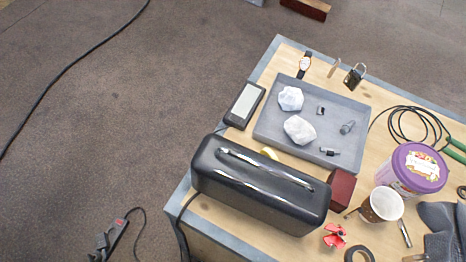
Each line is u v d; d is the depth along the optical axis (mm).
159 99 1610
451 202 715
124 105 1570
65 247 1220
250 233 641
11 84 1561
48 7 1849
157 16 1908
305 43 1927
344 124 777
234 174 539
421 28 2115
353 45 1963
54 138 1442
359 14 2121
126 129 1504
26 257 1189
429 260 633
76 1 1899
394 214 636
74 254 1211
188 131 1535
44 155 1396
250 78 844
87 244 1234
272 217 576
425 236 668
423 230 683
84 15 1848
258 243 633
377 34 2038
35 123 1469
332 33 1998
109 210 1308
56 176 1355
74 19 1824
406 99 866
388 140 792
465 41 2096
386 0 2230
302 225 542
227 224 645
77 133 1467
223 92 1675
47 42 1718
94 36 1775
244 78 1739
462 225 673
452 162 779
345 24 2054
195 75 1713
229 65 1774
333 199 644
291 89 784
